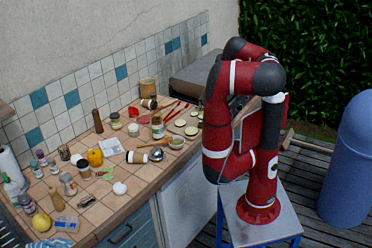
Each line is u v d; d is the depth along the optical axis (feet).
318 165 7.896
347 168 5.221
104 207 3.943
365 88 8.254
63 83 5.167
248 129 3.255
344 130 5.300
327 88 9.097
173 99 6.542
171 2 7.323
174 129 5.544
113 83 6.156
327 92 9.182
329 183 5.844
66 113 5.321
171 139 5.058
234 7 10.056
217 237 5.069
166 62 7.451
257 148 3.549
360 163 4.936
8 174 4.017
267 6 9.610
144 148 5.176
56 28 4.958
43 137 4.985
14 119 4.467
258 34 10.154
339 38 8.296
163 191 4.625
